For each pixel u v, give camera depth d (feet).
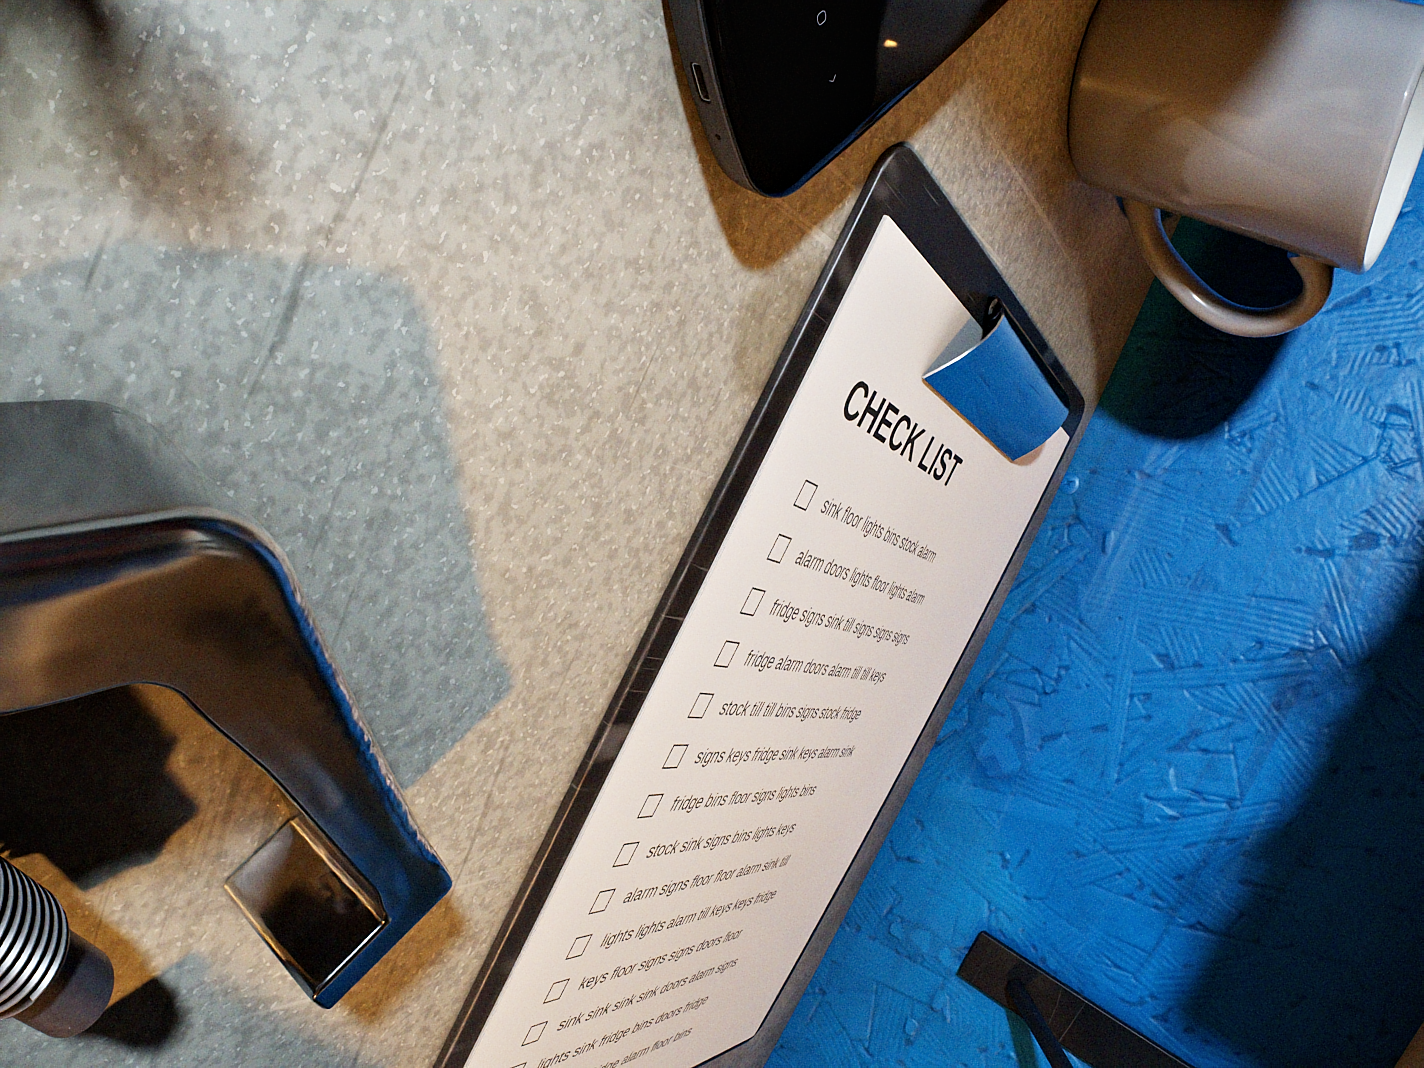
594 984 0.958
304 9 0.398
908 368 0.915
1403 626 1.213
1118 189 1.020
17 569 0.285
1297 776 1.261
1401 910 1.169
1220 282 1.385
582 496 0.670
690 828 0.970
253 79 0.395
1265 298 1.350
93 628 0.312
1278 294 1.341
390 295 0.494
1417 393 1.231
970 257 0.929
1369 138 0.789
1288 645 1.288
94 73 0.346
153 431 0.400
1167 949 1.319
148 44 0.357
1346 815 1.222
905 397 0.935
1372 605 1.236
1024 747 1.464
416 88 0.455
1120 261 1.285
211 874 0.553
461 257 0.517
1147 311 1.438
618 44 0.533
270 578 0.364
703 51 0.537
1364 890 1.197
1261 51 0.834
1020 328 0.980
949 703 1.499
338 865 0.548
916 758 1.490
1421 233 1.244
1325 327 1.303
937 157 0.831
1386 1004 1.161
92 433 0.365
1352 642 1.245
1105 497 1.443
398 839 0.506
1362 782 1.217
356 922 0.536
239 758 0.538
